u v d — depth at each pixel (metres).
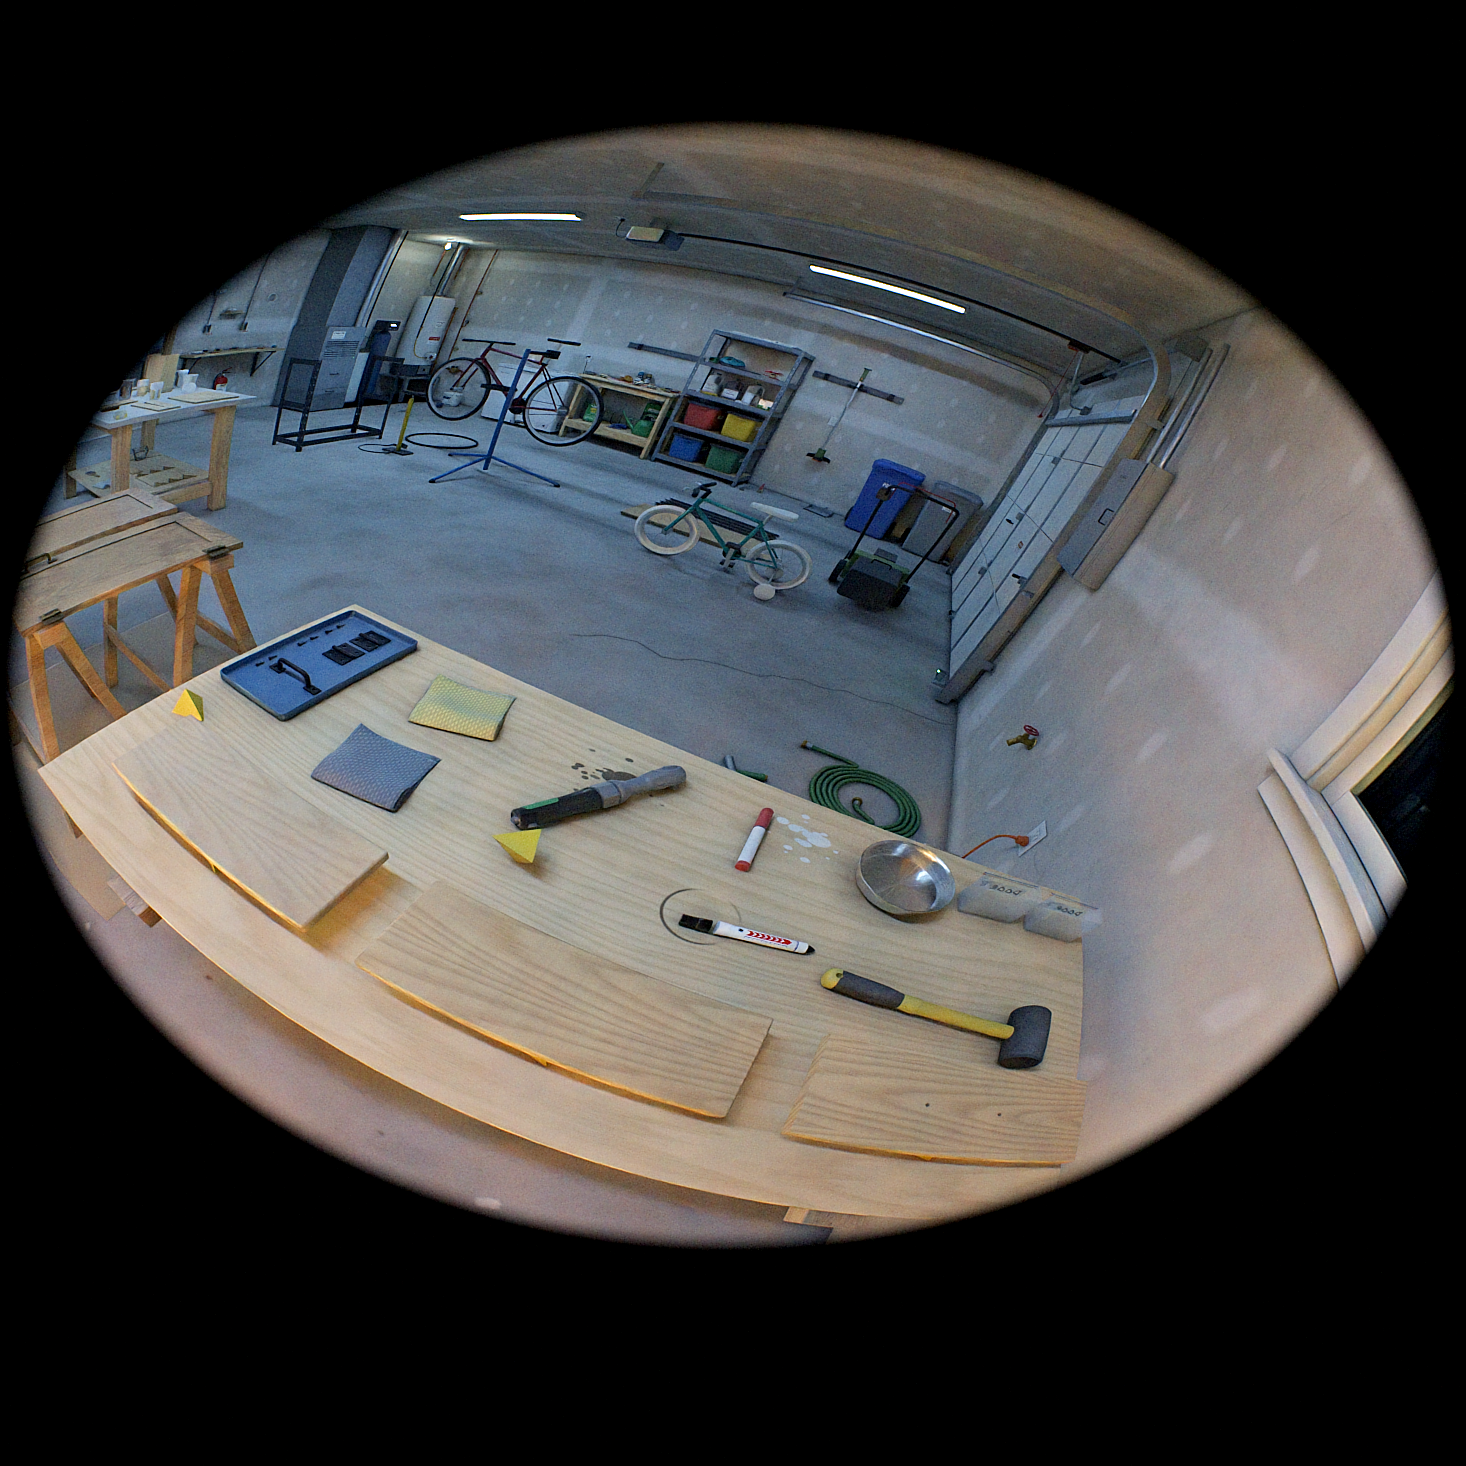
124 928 0.758
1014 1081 0.472
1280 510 0.962
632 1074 0.412
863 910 0.757
